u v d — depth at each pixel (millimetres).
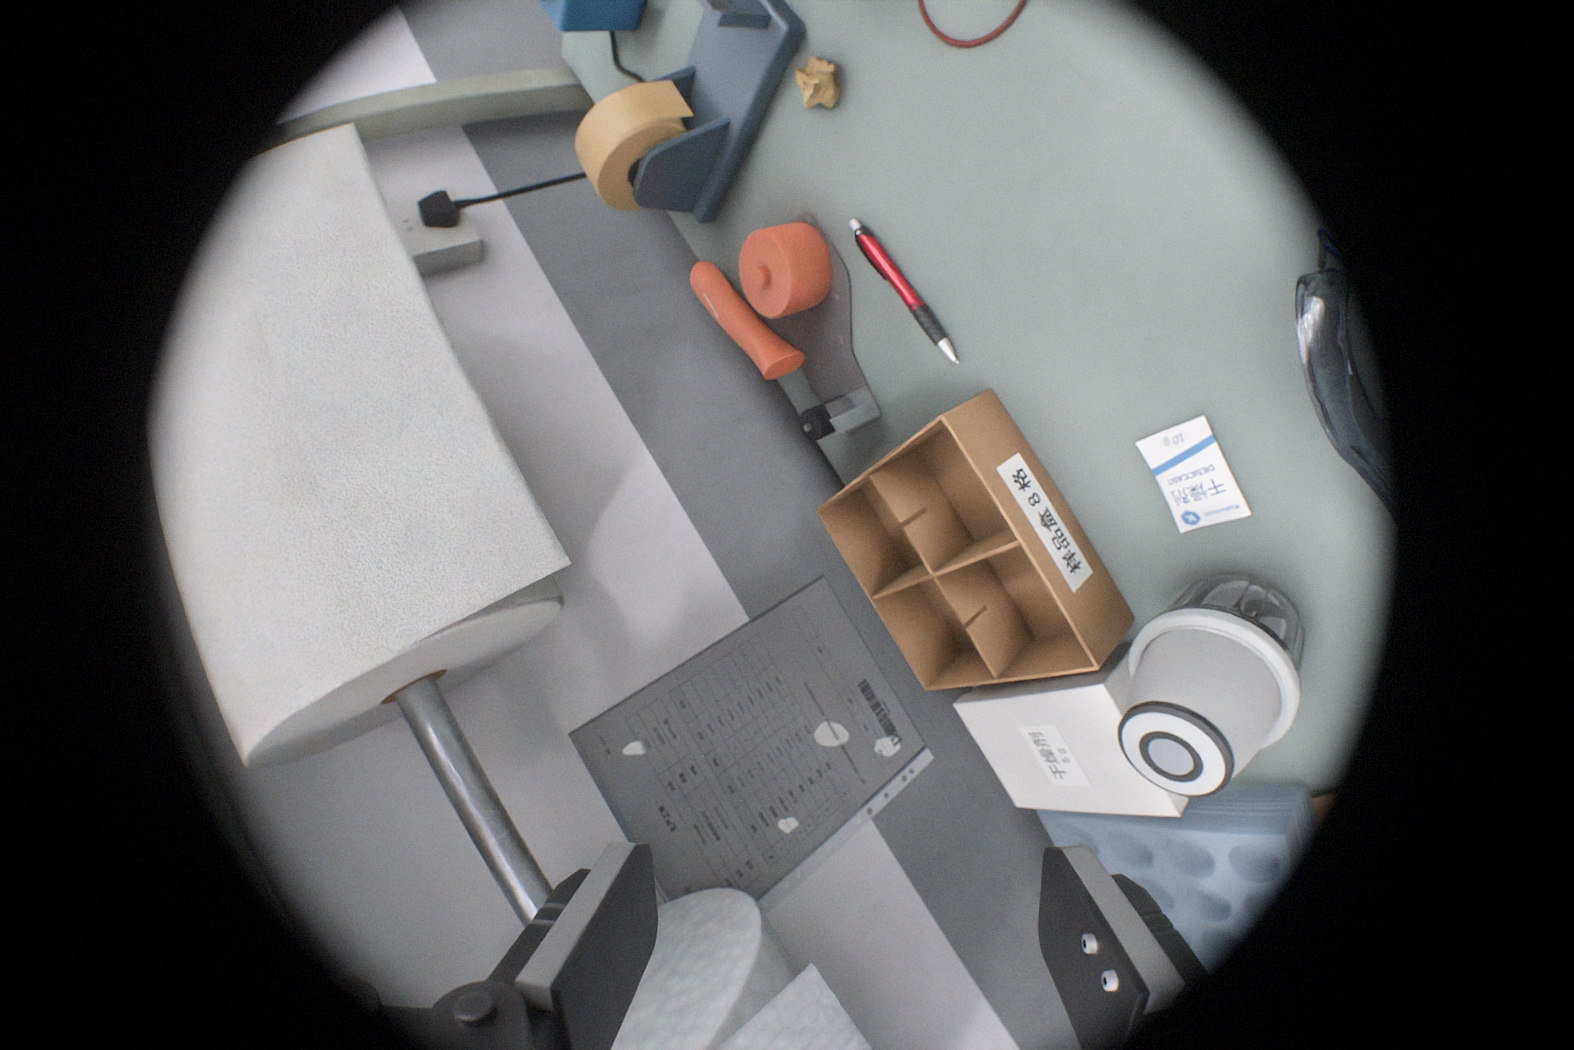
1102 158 279
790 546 606
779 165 467
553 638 485
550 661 477
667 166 469
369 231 297
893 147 377
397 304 289
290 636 223
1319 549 268
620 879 85
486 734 439
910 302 413
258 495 233
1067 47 262
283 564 229
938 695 612
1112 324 317
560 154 677
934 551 452
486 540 268
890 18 330
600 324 612
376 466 259
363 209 300
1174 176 255
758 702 533
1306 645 291
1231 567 315
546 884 302
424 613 246
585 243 643
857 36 354
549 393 562
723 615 551
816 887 493
